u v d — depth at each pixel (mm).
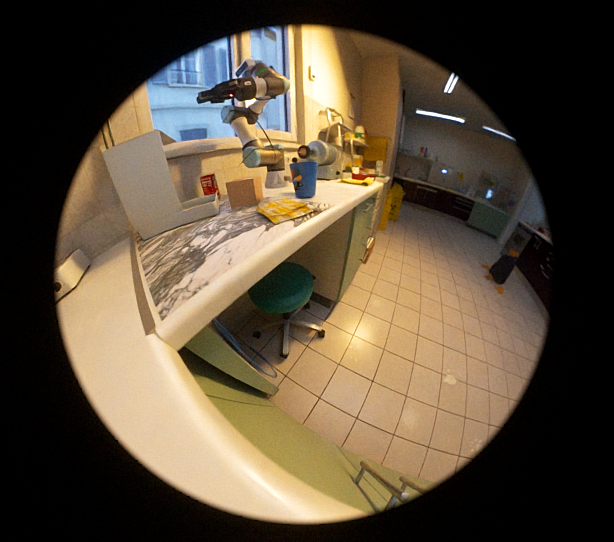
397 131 1653
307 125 876
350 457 306
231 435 69
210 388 195
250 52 323
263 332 1050
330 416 630
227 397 221
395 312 1139
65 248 164
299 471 106
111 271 195
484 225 2619
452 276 1447
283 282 737
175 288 157
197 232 289
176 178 435
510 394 400
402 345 916
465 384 599
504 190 2010
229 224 307
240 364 299
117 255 252
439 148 2662
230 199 399
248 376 348
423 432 471
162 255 224
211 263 195
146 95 195
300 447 203
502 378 512
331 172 837
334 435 549
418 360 812
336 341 988
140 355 89
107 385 58
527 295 1028
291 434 264
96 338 87
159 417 57
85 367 59
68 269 135
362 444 496
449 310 1089
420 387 675
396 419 566
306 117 826
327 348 952
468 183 2668
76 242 195
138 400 61
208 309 157
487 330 849
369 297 1281
